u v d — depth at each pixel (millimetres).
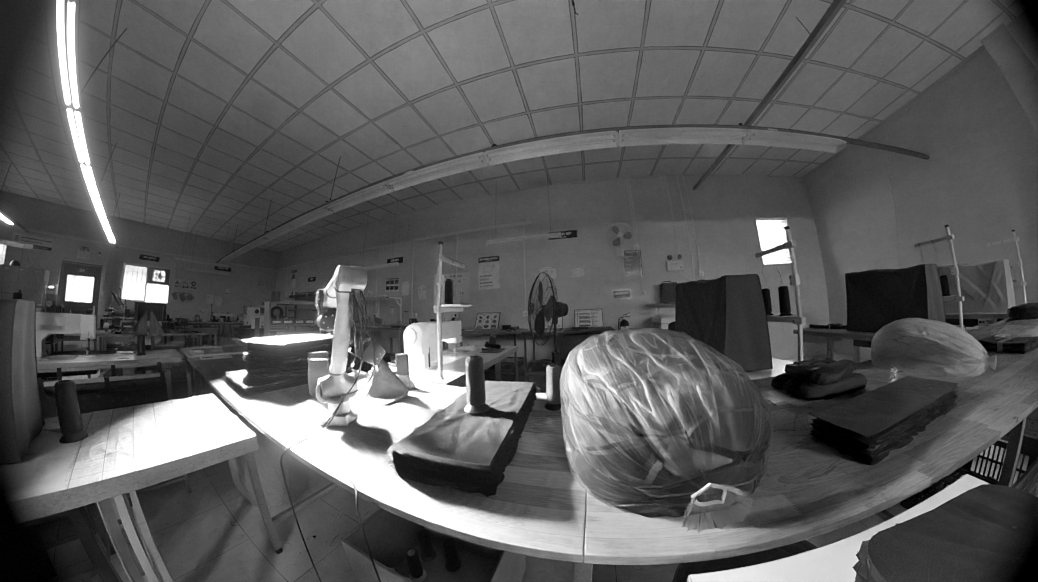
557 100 2125
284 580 346
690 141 1501
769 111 1789
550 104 2182
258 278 5396
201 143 1420
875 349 460
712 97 1826
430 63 1568
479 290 4047
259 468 687
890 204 1378
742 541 165
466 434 433
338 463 350
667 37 1307
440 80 1768
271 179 2589
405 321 4365
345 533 658
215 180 2110
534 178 3729
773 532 158
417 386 921
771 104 1688
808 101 1464
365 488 300
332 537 614
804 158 2380
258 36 812
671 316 2966
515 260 3949
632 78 1783
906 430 155
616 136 1646
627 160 3175
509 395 676
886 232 1495
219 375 648
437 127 2401
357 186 3375
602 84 1892
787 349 2734
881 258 1607
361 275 532
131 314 1907
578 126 2522
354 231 5045
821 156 2213
